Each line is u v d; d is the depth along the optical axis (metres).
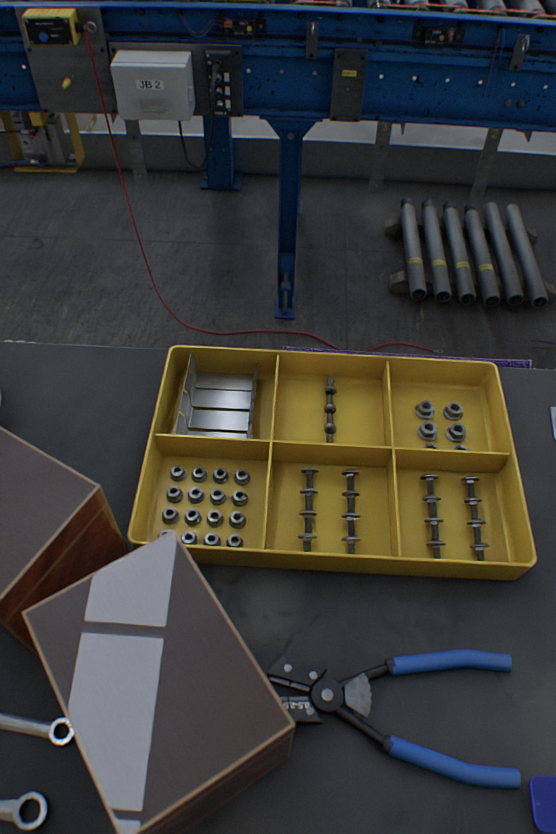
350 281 1.980
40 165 1.687
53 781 0.377
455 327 1.859
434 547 0.467
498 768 0.377
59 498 0.377
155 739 0.296
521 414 0.562
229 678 0.314
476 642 0.435
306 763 0.387
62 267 2.009
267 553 0.441
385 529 0.487
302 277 1.989
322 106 1.408
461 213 2.222
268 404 0.562
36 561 0.354
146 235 2.116
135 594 0.341
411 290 1.853
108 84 1.350
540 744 0.394
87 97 1.376
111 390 0.574
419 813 0.370
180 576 0.348
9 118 1.671
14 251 2.060
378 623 0.443
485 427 0.550
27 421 0.550
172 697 0.308
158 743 0.295
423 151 2.241
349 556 0.438
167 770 0.287
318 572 0.467
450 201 2.124
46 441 0.537
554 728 0.400
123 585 0.344
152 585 0.344
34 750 0.388
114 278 1.977
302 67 1.339
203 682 0.313
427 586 0.461
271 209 2.217
